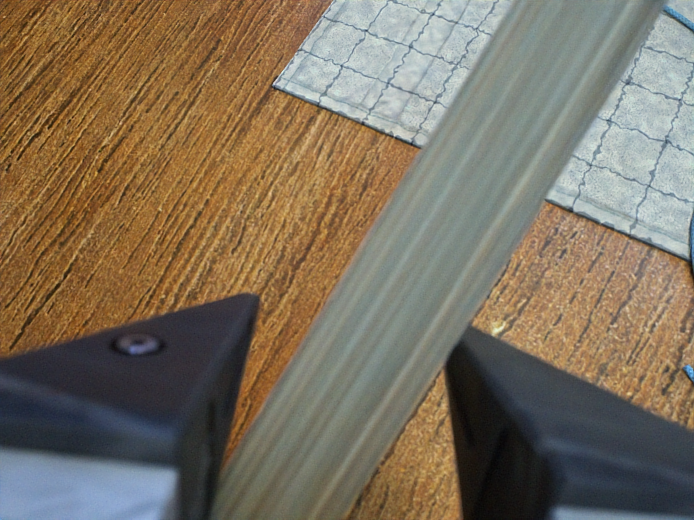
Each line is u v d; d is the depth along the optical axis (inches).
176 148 11.86
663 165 10.64
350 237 10.66
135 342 2.84
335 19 12.88
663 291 9.73
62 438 2.03
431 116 11.54
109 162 11.86
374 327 3.50
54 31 13.65
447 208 3.45
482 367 3.34
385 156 11.34
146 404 2.20
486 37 12.29
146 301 10.47
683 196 10.34
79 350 2.68
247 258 10.66
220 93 12.38
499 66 3.41
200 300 10.39
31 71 13.16
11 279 10.90
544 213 10.53
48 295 10.69
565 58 3.37
